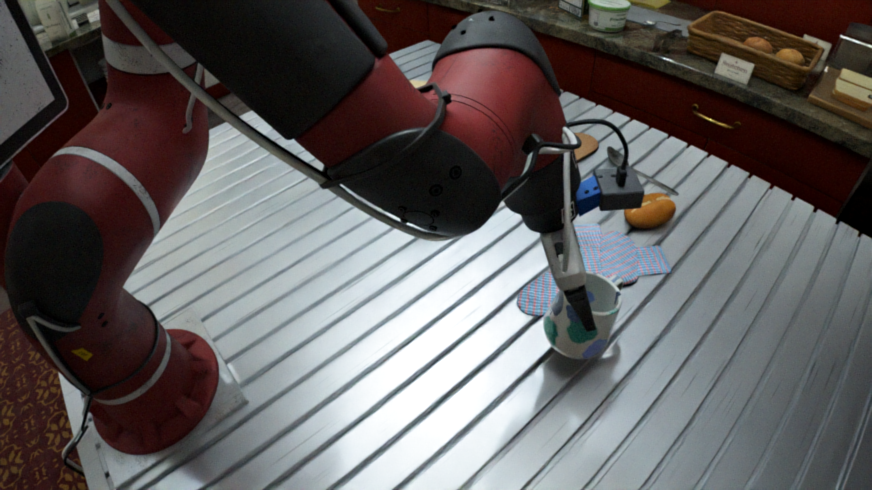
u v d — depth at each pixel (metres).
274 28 0.196
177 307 0.740
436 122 0.239
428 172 0.250
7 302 1.839
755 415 0.539
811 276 0.697
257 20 0.193
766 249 0.751
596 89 1.391
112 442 0.544
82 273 0.357
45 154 2.015
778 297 0.673
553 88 0.357
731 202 0.864
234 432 0.578
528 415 0.577
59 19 1.774
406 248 0.810
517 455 0.540
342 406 0.602
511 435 0.559
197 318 0.709
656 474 0.515
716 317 0.673
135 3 0.197
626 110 1.349
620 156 0.962
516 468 0.528
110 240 0.374
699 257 0.750
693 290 0.700
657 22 1.338
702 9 1.466
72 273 0.349
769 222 0.799
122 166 0.392
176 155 0.456
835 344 0.597
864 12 1.084
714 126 1.156
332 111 0.225
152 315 0.556
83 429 0.499
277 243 0.840
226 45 0.200
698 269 0.731
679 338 0.639
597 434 0.550
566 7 1.411
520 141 0.307
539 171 0.383
